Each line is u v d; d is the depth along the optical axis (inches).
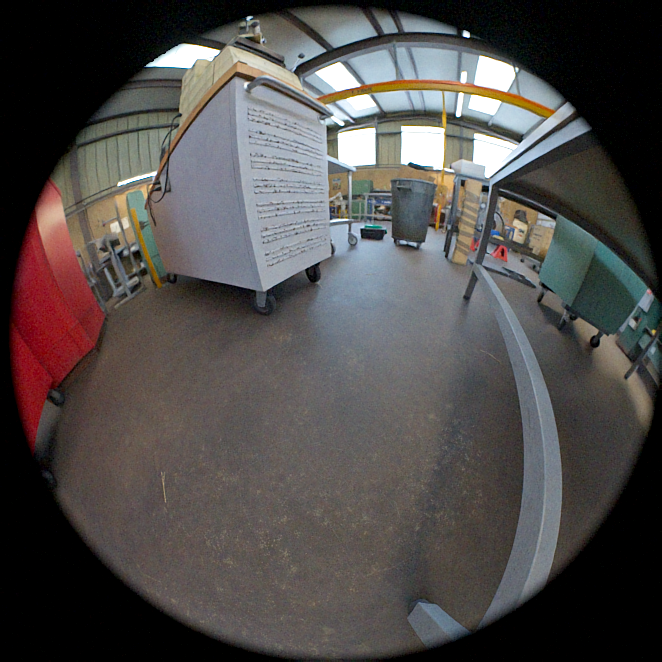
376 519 8.14
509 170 9.51
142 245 39.61
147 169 62.12
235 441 12.85
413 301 31.39
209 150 11.19
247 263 20.64
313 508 9.00
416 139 154.45
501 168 11.27
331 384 18.08
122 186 49.12
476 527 5.66
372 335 24.03
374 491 9.90
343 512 8.75
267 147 12.92
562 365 15.34
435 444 12.22
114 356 20.54
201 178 14.61
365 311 28.83
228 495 8.94
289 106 10.80
